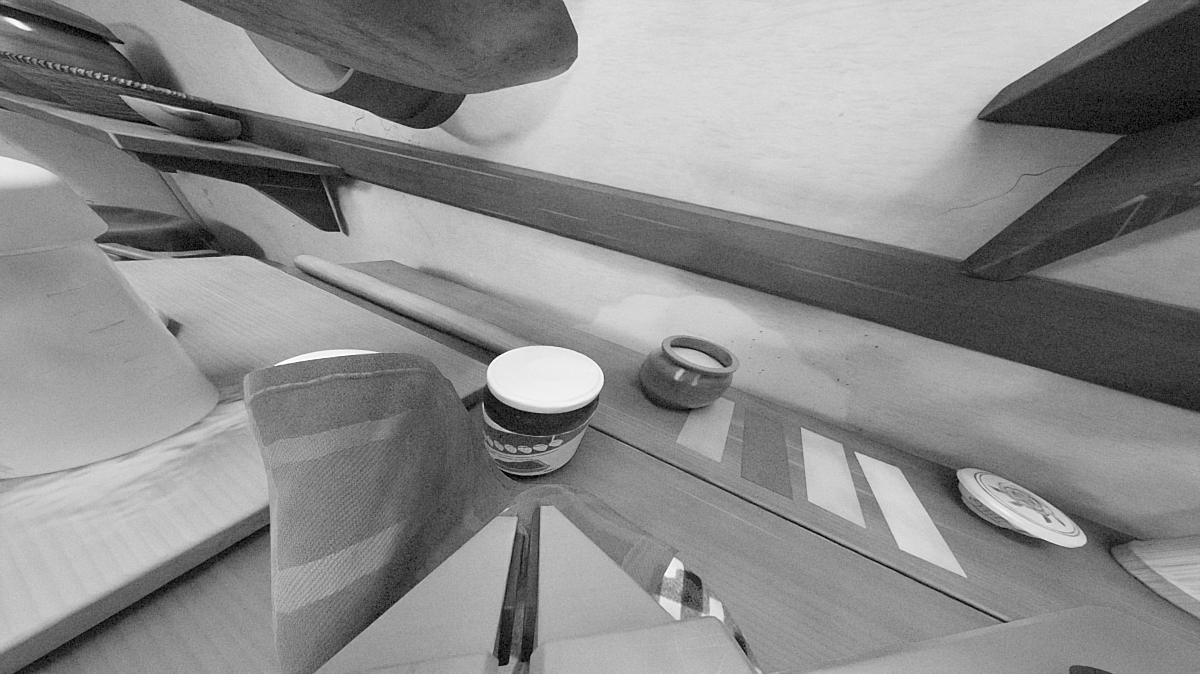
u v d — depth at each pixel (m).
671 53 0.265
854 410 0.377
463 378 0.246
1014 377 0.287
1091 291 0.231
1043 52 0.189
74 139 0.769
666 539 0.188
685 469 0.245
